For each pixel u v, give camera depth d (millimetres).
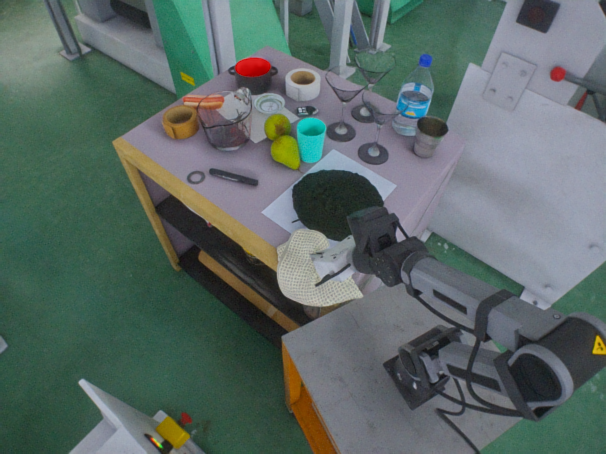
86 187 1998
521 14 1000
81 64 2679
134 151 1081
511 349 406
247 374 1464
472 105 1298
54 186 2000
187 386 1432
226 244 1285
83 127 2276
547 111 1143
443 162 1074
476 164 1441
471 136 1378
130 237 1819
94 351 1499
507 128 1267
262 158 1070
